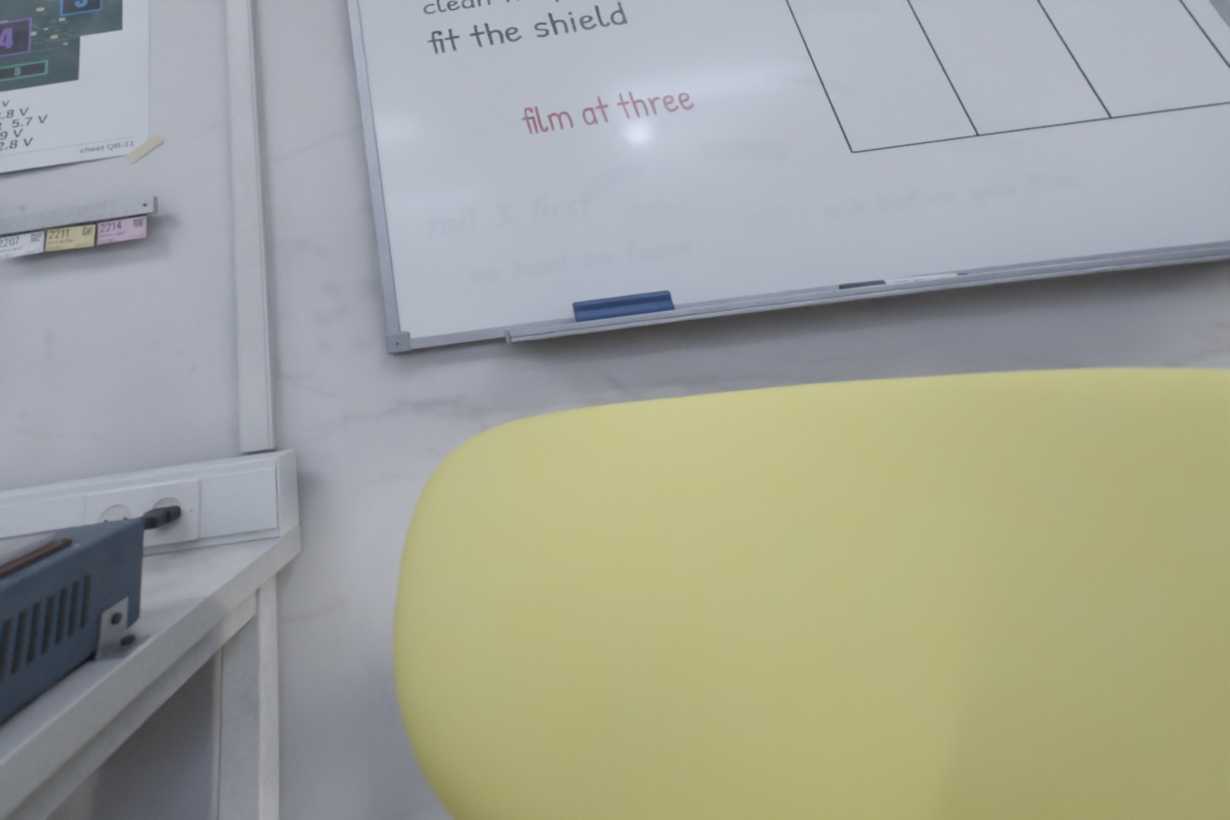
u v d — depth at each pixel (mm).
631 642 374
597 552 406
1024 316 824
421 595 392
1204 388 371
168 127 1046
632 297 805
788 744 350
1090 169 863
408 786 725
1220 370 380
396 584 788
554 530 414
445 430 842
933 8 968
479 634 373
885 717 350
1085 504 366
